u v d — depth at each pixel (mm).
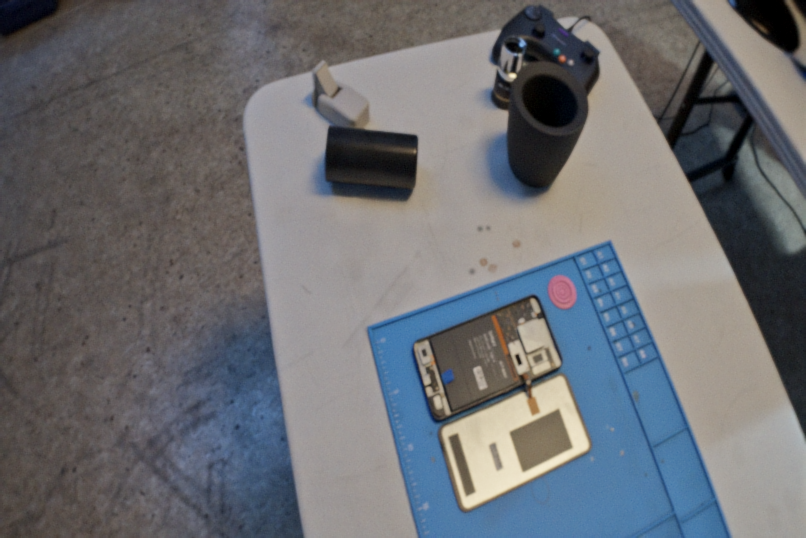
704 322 618
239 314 1301
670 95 1678
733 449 550
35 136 1537
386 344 594
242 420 1191
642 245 662
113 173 1476
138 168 1485
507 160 712
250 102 745
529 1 1844
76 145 1521
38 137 1536
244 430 1182
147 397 1203
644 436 555
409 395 570
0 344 1238
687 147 1583
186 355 1251
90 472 1121
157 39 1720
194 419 1187
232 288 1331
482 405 568
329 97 720
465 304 617
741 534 510
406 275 634
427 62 787
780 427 560
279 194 678
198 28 1742
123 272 1340
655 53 1764
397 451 547
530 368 582
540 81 657
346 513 520
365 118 720
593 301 620
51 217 1408
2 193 1442
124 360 1239
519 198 686
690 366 593
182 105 1590
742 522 515
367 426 557
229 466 1146
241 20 1760
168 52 1692
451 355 584
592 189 697
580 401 571
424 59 789
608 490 531
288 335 598
